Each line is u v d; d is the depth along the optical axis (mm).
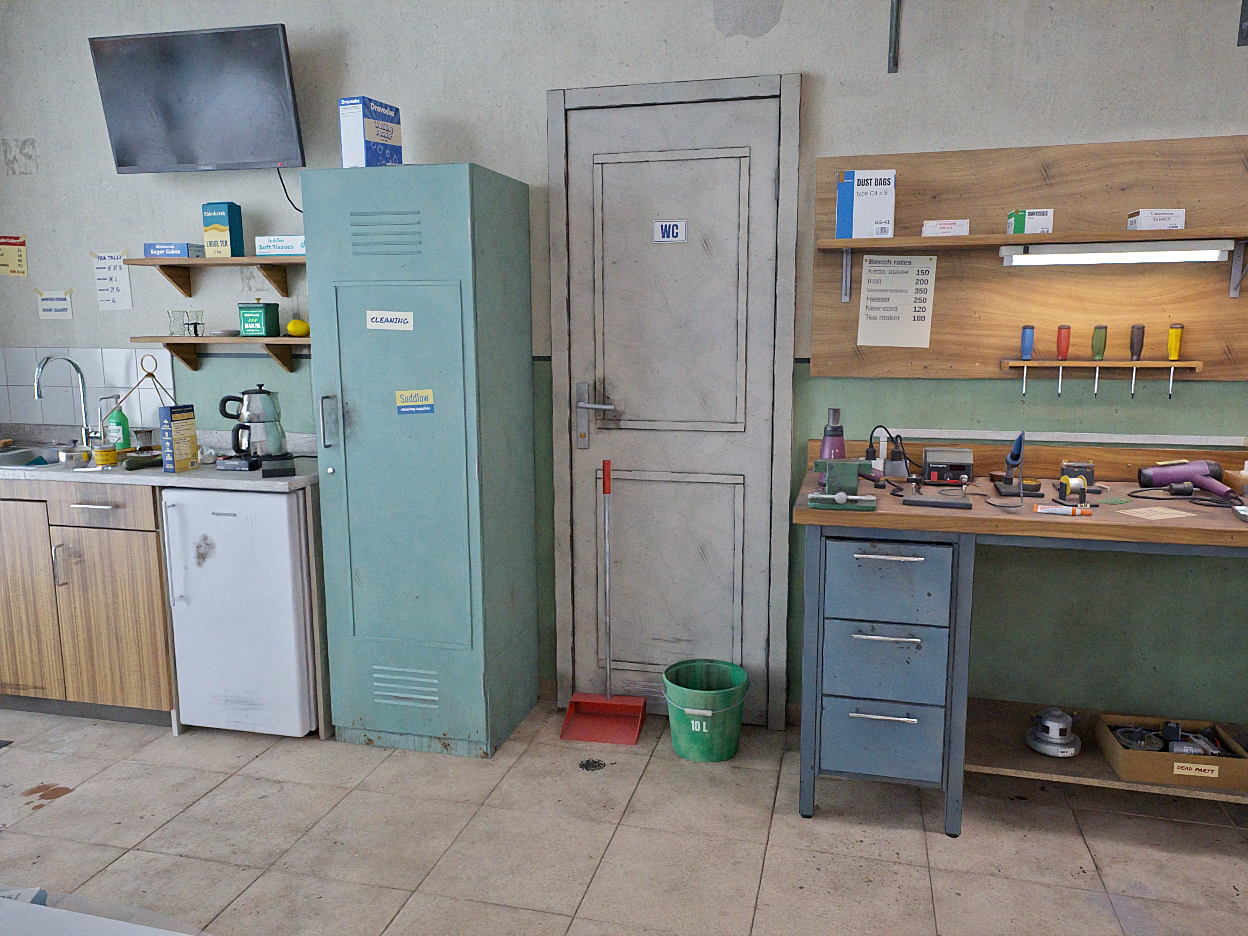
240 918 2163
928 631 2386
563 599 3218
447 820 2564
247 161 3161
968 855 2396
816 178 2821
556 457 3143
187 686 3053
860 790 2716
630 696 3198
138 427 3592
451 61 3068
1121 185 2626
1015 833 2497
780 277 2871
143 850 2442
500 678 2970
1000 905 2197
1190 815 2593
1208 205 2583
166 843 2470
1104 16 2596
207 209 3231
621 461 3102
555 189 3002
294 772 2840
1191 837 2486
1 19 3458
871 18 2739
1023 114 2680
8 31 3459
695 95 2850
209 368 3475
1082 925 2130
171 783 2783
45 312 3609
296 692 2954
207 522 2937
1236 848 2438
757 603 3063
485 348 2758
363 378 2793
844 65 2776
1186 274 2621
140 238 3460
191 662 3035
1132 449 2723
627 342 3035
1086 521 2229
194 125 3168
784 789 2722
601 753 2945
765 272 2892
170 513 2965
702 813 2592
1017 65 2665
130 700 3094
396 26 3096
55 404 3659
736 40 2840
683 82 2853
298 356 3376
